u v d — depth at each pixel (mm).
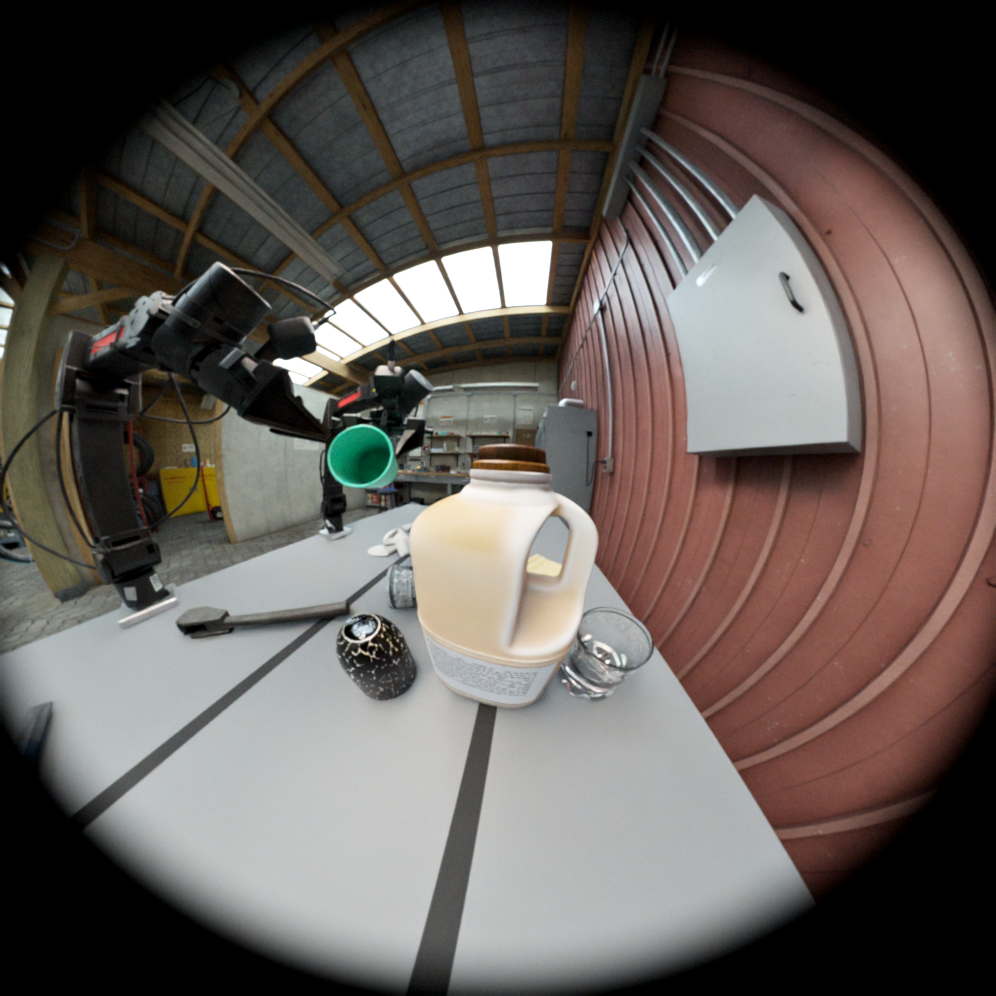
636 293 440
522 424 3010
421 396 290
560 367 2509
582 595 96
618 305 606
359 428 154
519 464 83
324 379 2441
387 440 166
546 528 714
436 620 86
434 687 117
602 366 1050
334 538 429
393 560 383
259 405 72
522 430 3007
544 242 585
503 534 70
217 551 717
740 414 178
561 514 95
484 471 87
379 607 225
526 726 80
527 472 86
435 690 113
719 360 187
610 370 936
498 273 1004
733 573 227
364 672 81
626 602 681
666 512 547
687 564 395
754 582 162
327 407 342
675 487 504
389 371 197
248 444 1073
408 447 265
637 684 100
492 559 68
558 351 2357
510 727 79
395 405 253
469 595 74
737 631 160
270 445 1358
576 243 587
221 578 130
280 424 92
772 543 143
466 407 3110
